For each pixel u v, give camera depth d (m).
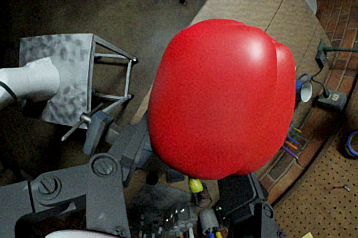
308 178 0.367
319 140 0.402
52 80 0.382
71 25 0.982
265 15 0.351
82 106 0.461
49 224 1.458
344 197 0.213
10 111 1.182
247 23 0.363
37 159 1.468
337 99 0.340
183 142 0.051
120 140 0.063
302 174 0.414
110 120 0.383
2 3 0.638
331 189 0.266
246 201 0.064
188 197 0.600
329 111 0.394
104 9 0.975
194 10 1.052
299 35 0.375
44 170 1.541
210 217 0.597
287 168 0.495
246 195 0.067
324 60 0.385
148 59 1.193
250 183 0.069
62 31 0.987
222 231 0.605
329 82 0.422
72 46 0.381
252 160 0.054
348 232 0.144
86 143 0.333
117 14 1.011
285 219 0.362
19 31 0.868
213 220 0.579
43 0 0.805
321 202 0.277
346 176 0.235
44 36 0.346
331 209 0.233
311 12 0.333
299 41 0.385
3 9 0.680
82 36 0.374
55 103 0.444
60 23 0.952
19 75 0.244
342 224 0.174
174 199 0.598
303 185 0.373
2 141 1.312
